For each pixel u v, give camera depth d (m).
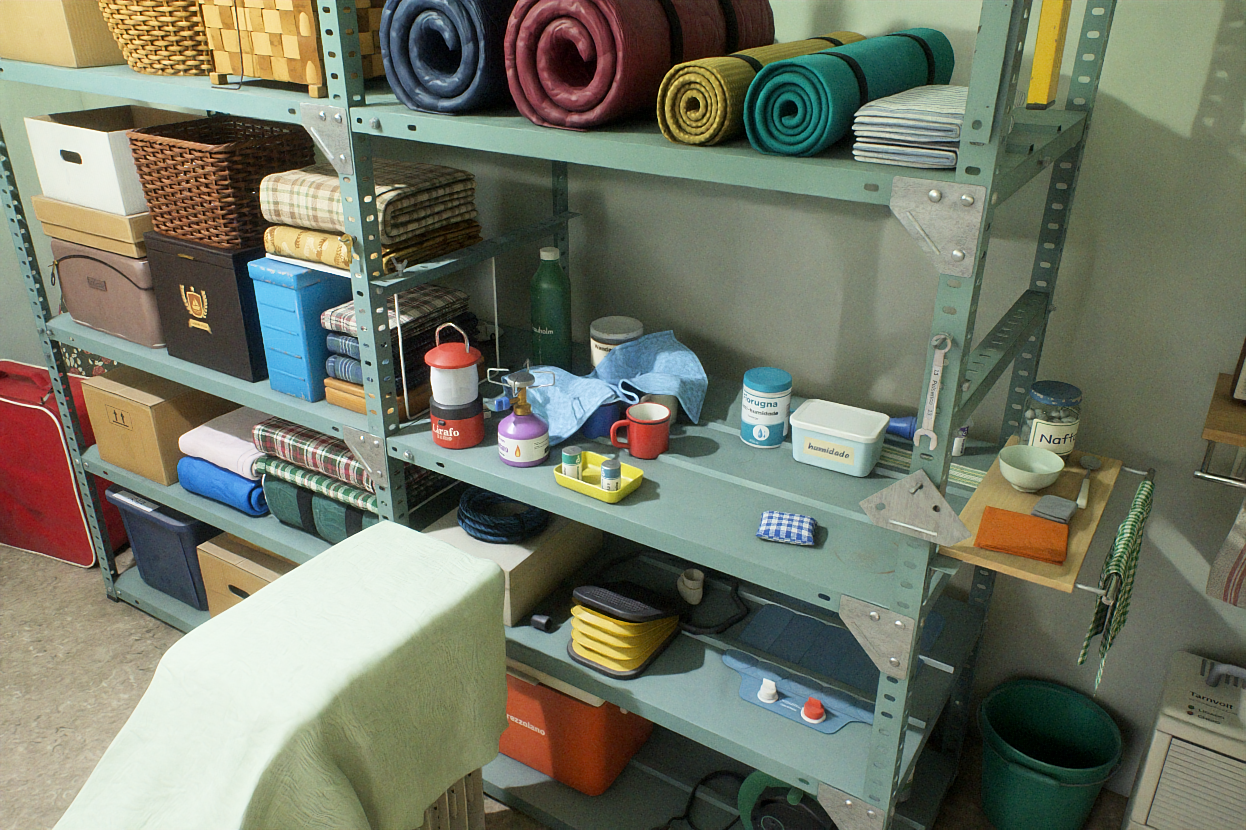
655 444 1.767
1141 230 1.725
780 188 1.249
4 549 2.968
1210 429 1.540
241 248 1.995
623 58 1.344
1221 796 1.718
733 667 1.808
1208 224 1.670
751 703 1.731
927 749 2.172
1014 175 1.213
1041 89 1.049
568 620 1.937
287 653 1.411
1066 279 1.818
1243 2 1.542
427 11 1.495
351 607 1.508
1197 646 1.935
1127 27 1.631
